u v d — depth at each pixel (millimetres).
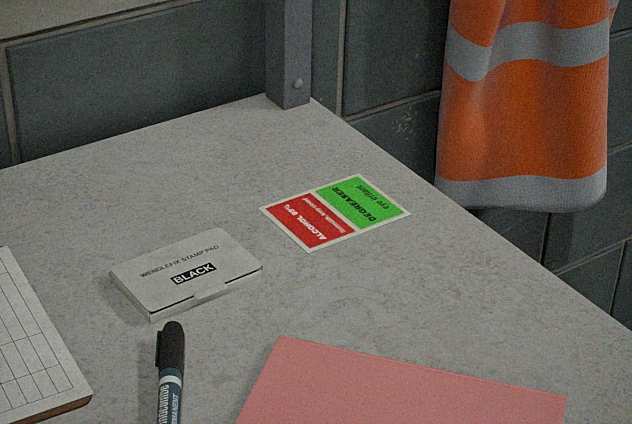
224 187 1099
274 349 886
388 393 847
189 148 1159
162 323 925
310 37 1201
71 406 837
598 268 1883
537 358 900
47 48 1103
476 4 1316
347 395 844
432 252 1017
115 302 946
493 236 1040
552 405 840
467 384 857
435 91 1458
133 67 1171
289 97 1224
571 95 1391
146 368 879
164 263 968
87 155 1143
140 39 1159
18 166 1123
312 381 856
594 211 1796
